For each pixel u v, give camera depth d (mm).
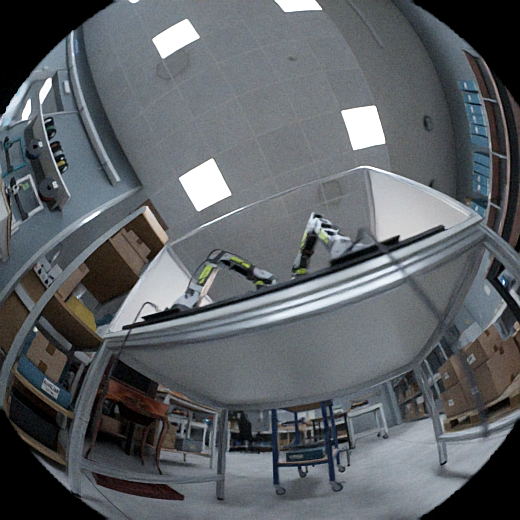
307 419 4543
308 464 667
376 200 886
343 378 697
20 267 462
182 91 1480
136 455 807
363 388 776
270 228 2691
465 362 82
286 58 1262
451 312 399
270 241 2820
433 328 507
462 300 353
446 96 996
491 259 410
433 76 857
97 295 1110
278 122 1818
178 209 2468
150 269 901
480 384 353
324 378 665
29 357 211
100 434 859
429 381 1814
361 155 2009
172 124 1743
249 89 1549
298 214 2560
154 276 940
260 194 2385
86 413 250
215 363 538
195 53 1135
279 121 1810
